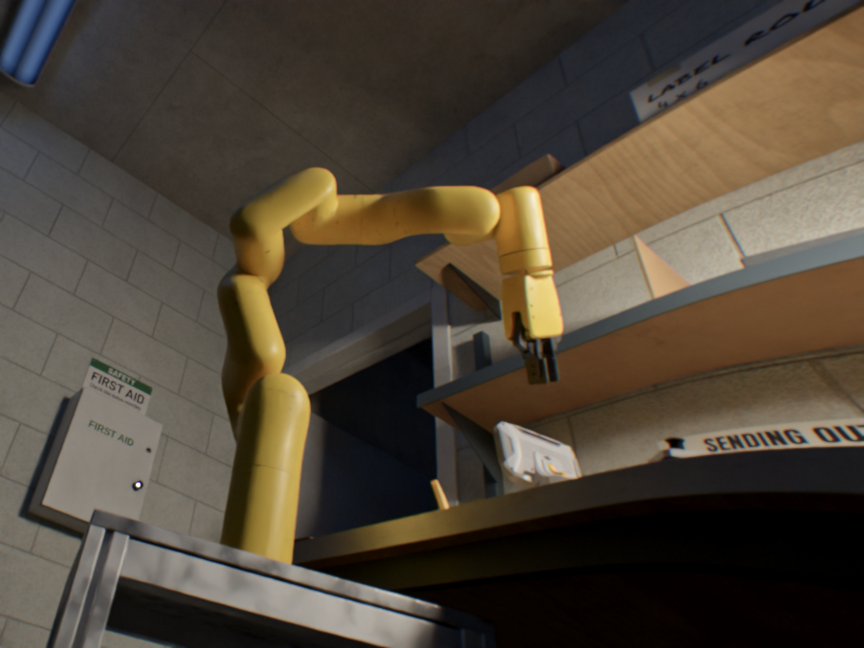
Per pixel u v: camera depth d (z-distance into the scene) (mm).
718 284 1088
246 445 823
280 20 2280
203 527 2461
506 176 2110
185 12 2327
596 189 1487
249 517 755
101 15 2401
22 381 2274
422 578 756
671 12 1870
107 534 574
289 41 2339
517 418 1534
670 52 1789
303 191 963
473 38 2188
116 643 2080
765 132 1338
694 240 1445
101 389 2444
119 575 553
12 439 2164
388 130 2564
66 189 2771
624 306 1503
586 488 596
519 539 672
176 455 2526
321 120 2589
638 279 1506
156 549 574
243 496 776
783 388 1200
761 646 770
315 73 2424
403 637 591
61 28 2438
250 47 2390
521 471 962
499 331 1814
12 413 2202
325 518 2683
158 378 2633
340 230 1017
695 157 1387
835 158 1361
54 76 2672
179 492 2463
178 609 808
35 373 2316
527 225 937
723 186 1435
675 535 556
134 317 2694
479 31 2164
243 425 848
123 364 2560
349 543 838
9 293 2392
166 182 3039
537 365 936
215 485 2577
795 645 738
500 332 1809
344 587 601
